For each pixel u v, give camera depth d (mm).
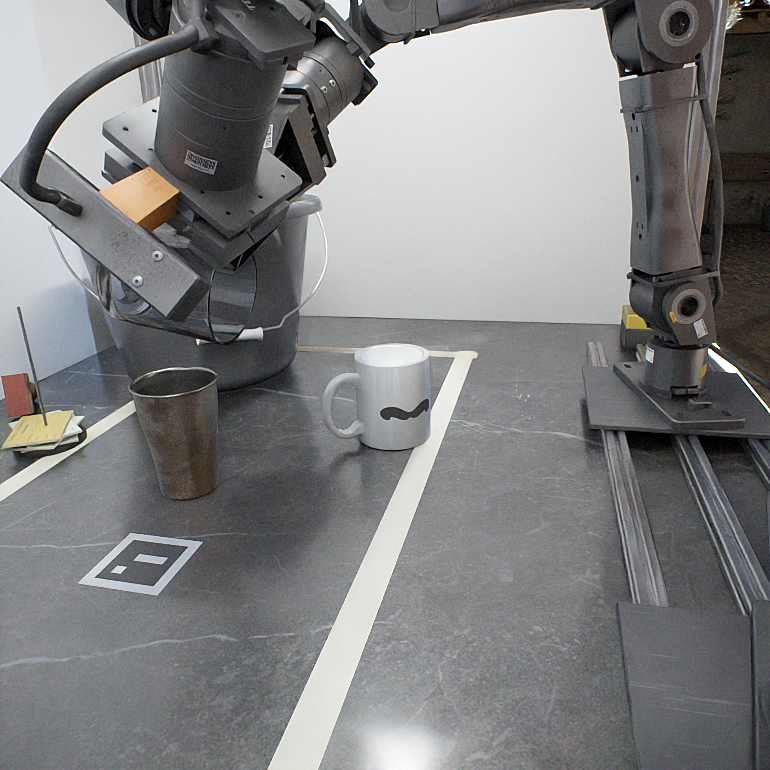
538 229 1087
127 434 745
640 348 917
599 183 1040
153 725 362
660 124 599
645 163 623
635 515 518
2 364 867
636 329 968
